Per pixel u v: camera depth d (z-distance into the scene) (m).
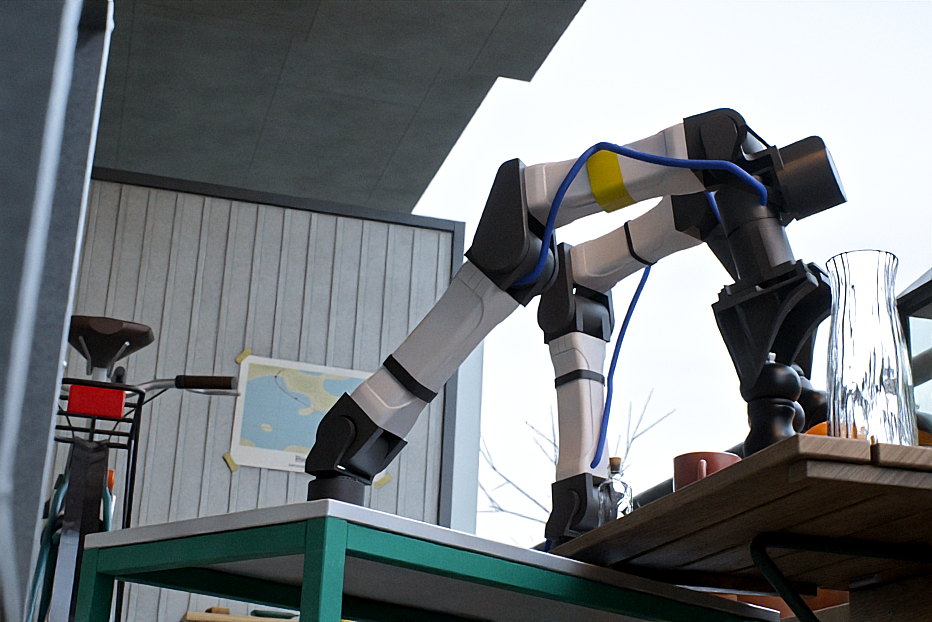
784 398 1.380
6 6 0.393
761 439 1.364
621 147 1.495
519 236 1.515
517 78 4.442
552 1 4.013
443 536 1.407
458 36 4.218
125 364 3.843
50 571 3.117
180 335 3.907
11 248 0.374
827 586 1.828
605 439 1.894
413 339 1.560
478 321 1.542
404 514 3.925
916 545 1.537
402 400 1.543
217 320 3.947
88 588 1.515
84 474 2.090
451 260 4.187
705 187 1.507
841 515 1.403
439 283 4.151
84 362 3.816
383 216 4.157
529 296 1.567
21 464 0.801
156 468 3.784
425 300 4.128
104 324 2.528
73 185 0.856
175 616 3.685
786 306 1.366
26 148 0.383
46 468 0.804
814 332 1.741
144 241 3.954
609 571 1.596
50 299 0.832
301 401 3.936
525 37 4.205
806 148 1.430
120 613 2.238
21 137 0.383
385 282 4.107
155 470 3.781
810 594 1.799
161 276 3.941
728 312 1.399
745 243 1.420
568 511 1.834
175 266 3.960
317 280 4.059
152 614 3.672
